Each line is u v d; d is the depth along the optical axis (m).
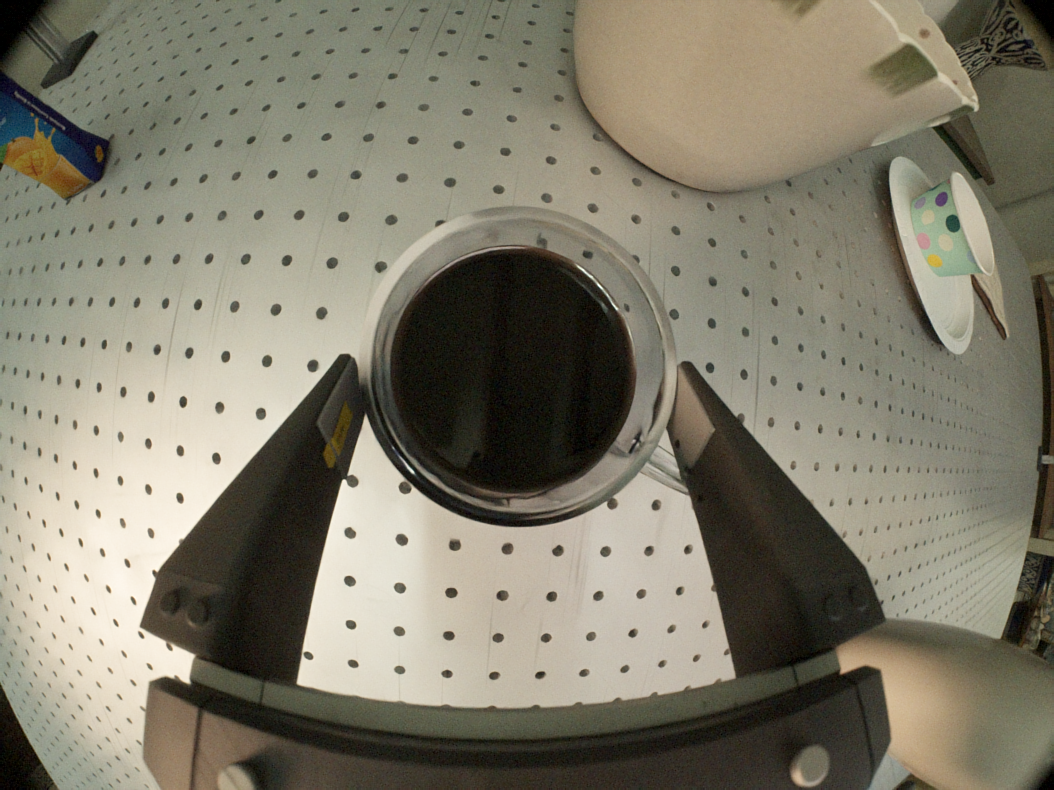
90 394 0.135
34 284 0.118
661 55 0.109
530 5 0.188
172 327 0.149
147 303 0.145
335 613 0.164
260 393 0.160
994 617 0.364
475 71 0.180
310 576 0.070
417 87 0.174
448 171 0.177
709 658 0.203
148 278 0.144
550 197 0.190
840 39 0.059
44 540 0.118
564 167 0.189
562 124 0.189
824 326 0.223
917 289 0.230
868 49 0.056
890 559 0.242
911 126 0.081
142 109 0.134
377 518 0.170
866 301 0.235
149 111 0.136
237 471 0.156
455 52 0.178
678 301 0.199
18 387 0.115
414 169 0.174
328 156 0.165
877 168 0.253
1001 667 0.077
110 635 0.129
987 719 0.063
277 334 0.161
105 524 0.135
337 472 0.089
